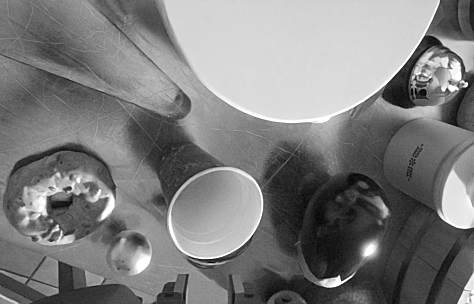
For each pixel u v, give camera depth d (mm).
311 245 458
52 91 366
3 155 368
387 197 439
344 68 244
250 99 228
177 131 420
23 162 376
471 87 536
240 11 211
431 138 487
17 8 339
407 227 580
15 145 369
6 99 356
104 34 367
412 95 477
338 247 433
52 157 370
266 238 504
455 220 471
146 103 399
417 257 555
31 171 359
